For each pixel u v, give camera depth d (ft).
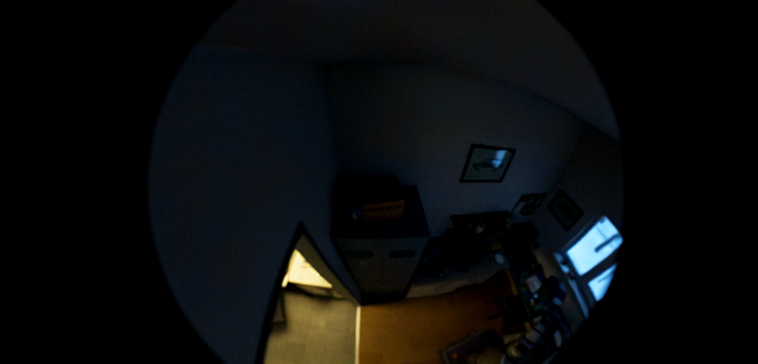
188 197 0.404
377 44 1.181
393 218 3.090
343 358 3.900
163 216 0.244
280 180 1.350
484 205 4.768
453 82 2.441
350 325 5.170
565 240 3.575
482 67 1.600
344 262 3.764
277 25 0.454
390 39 1.020
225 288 0.536
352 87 2.499
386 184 3.170
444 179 3.975
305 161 1.907
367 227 2.941
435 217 5.000
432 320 5.348
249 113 0.838
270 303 0.906
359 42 1.087
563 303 2.745
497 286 6.226
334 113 2.799
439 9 0.441
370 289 5.370
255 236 0.941
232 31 0.306
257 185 1.011
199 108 0.410
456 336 4.575
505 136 3.137
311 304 5.745
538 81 1.182
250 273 0.802
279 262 1.205
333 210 3.146
